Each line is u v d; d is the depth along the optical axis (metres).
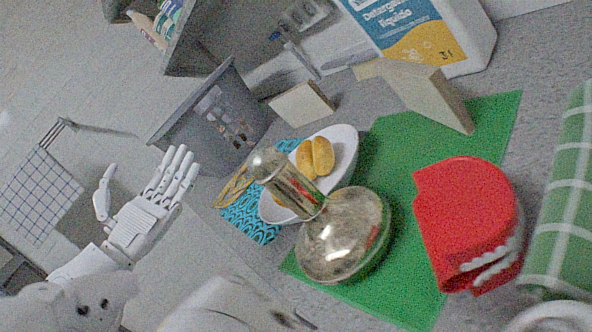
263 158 0.355
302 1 0.857
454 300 0.279
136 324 1.524
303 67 1.190
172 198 0.458
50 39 1.336
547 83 0.362
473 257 0.226
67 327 0.079
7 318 0.052
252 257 0.618
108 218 0.436
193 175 0.458
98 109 1.446
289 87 1.383
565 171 0.223
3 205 1.066
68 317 0.080
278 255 0.560
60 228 1.373
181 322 0.055
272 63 1.345
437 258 0.261
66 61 1.369
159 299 1.579
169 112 1.595
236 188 0.903
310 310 0.410
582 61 0.332
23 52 1.281
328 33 0.966
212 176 1.251
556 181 0.225
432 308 0.287
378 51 0.598
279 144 0.959
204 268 1.682
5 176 1.256
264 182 0.361
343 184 0.510
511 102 0.391
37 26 1.302
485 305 0.252
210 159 1.081
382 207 0.382
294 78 1.293
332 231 0.378
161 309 1.582
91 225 1.439
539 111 0.347
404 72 0.439
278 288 0.492
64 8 1.354
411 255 0.355
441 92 0.389
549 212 0.212
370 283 0.369
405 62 0.459
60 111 1.368
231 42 1.419
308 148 0.604
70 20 1.372
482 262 0.228
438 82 0.384
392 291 0.338
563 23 0.402
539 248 0.199
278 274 0.519
